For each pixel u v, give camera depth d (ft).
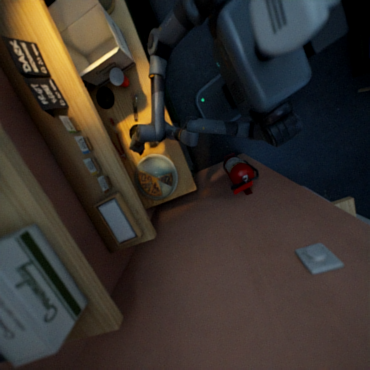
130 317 1.804
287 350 1.074
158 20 5.207
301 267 1.511
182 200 4.377
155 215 4.227
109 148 2.022
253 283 1.566
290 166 6.148
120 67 2.843
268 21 0.861
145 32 4.826
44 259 1.028
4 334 0.902
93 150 2.047
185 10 1.598
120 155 3.503
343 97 5.384
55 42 1.742
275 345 1.120
